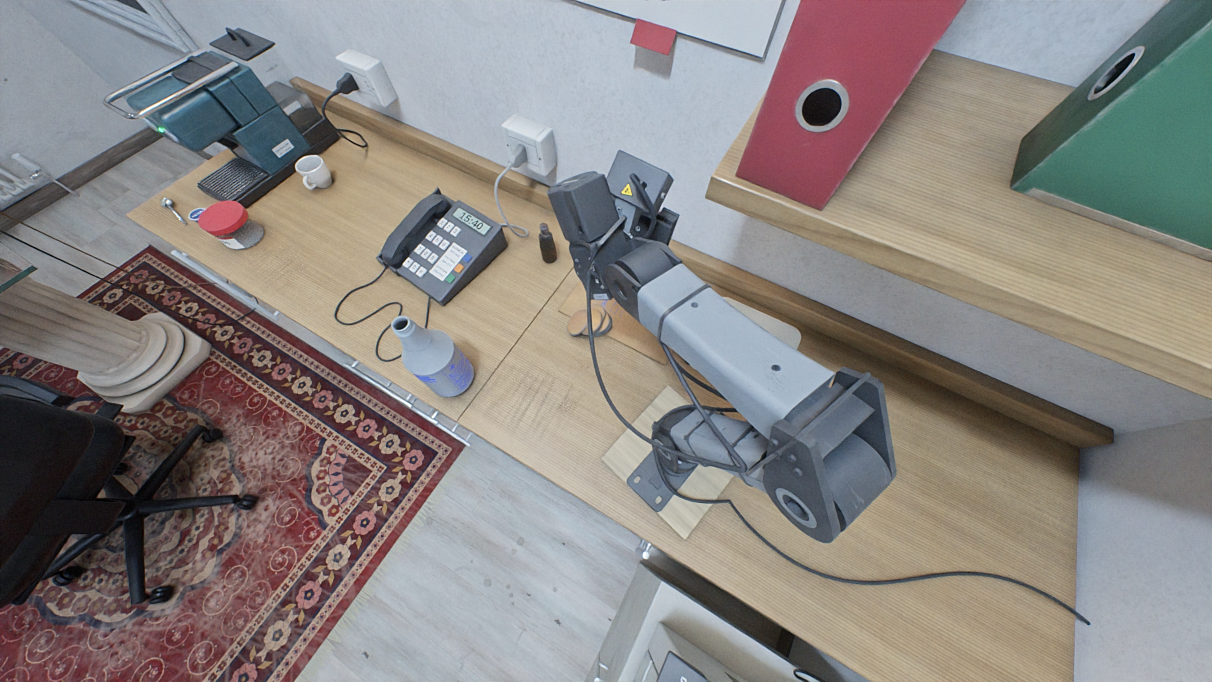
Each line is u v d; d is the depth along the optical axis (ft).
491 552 4.606
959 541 2.048
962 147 1.105
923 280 0.977
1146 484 1.950
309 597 4.376
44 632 4.219
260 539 4.628
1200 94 0.758
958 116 1.166
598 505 2.108
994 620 1.897
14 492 2.824
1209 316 0.863
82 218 6.827
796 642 3.996
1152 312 0.866
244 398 5.393
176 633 4.223
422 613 4.335
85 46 5.910
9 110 6.214
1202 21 0.710
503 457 5.091
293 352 5.708
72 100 6.682
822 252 2.203
